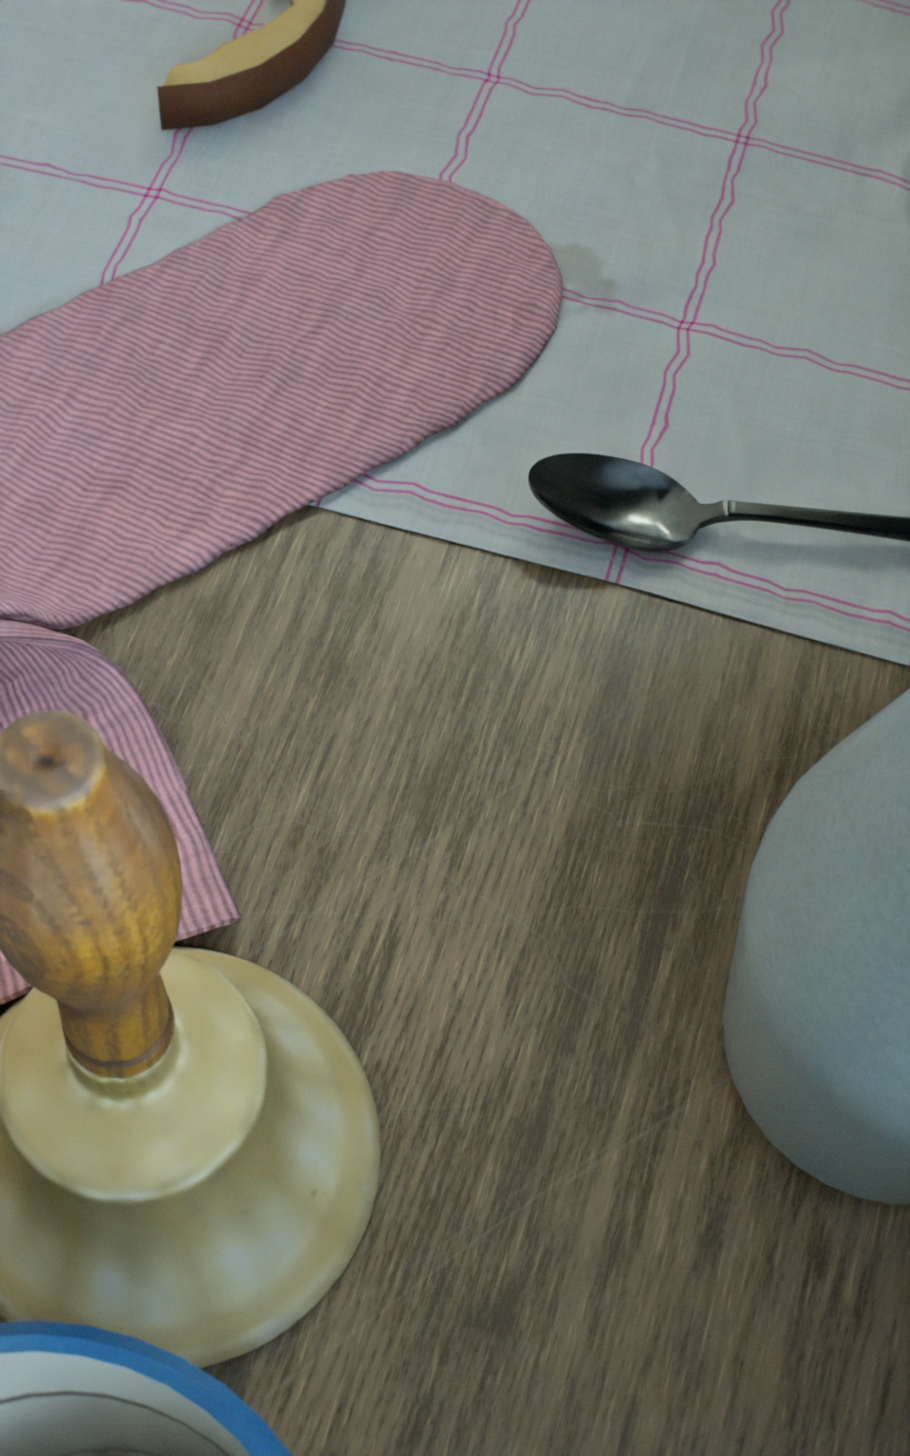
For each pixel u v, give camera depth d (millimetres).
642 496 408
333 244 440
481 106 472
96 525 397
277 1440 221
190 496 402
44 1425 273
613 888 365
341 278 435
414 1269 326
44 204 447
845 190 463
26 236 442
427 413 416
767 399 427
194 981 293
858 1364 321
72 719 197
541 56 483
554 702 385
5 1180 305
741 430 422
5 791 193
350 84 473
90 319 425
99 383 416
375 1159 331
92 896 204
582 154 465
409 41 483
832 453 420
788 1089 304
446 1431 312
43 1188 287
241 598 394
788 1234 332
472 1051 347
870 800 261
